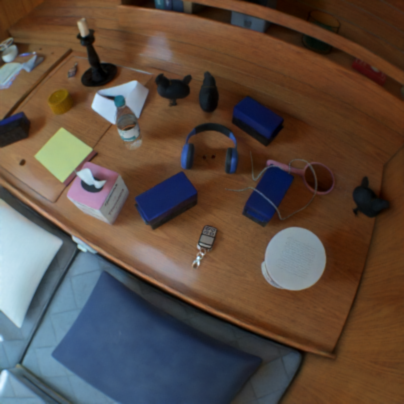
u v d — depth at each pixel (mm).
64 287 861
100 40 1009
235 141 849
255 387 722
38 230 855
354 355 508
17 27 1091
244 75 880
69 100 943
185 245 756
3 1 606
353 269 715
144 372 633
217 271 727
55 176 847
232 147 881
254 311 681
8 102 987
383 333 448
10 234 801
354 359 497
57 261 898
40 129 933
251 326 633
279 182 737
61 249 916
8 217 843
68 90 1012
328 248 744
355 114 767
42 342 771
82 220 785
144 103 962
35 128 936
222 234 768
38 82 1048
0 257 759
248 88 927
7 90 1024
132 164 859
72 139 896
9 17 686
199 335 727
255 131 856
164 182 739
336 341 631
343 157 870
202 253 738
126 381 621
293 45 479
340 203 801
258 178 836
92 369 637
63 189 828
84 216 791
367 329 524
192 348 682
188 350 676
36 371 720
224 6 482
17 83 1038
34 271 790
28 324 795
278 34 572
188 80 856
